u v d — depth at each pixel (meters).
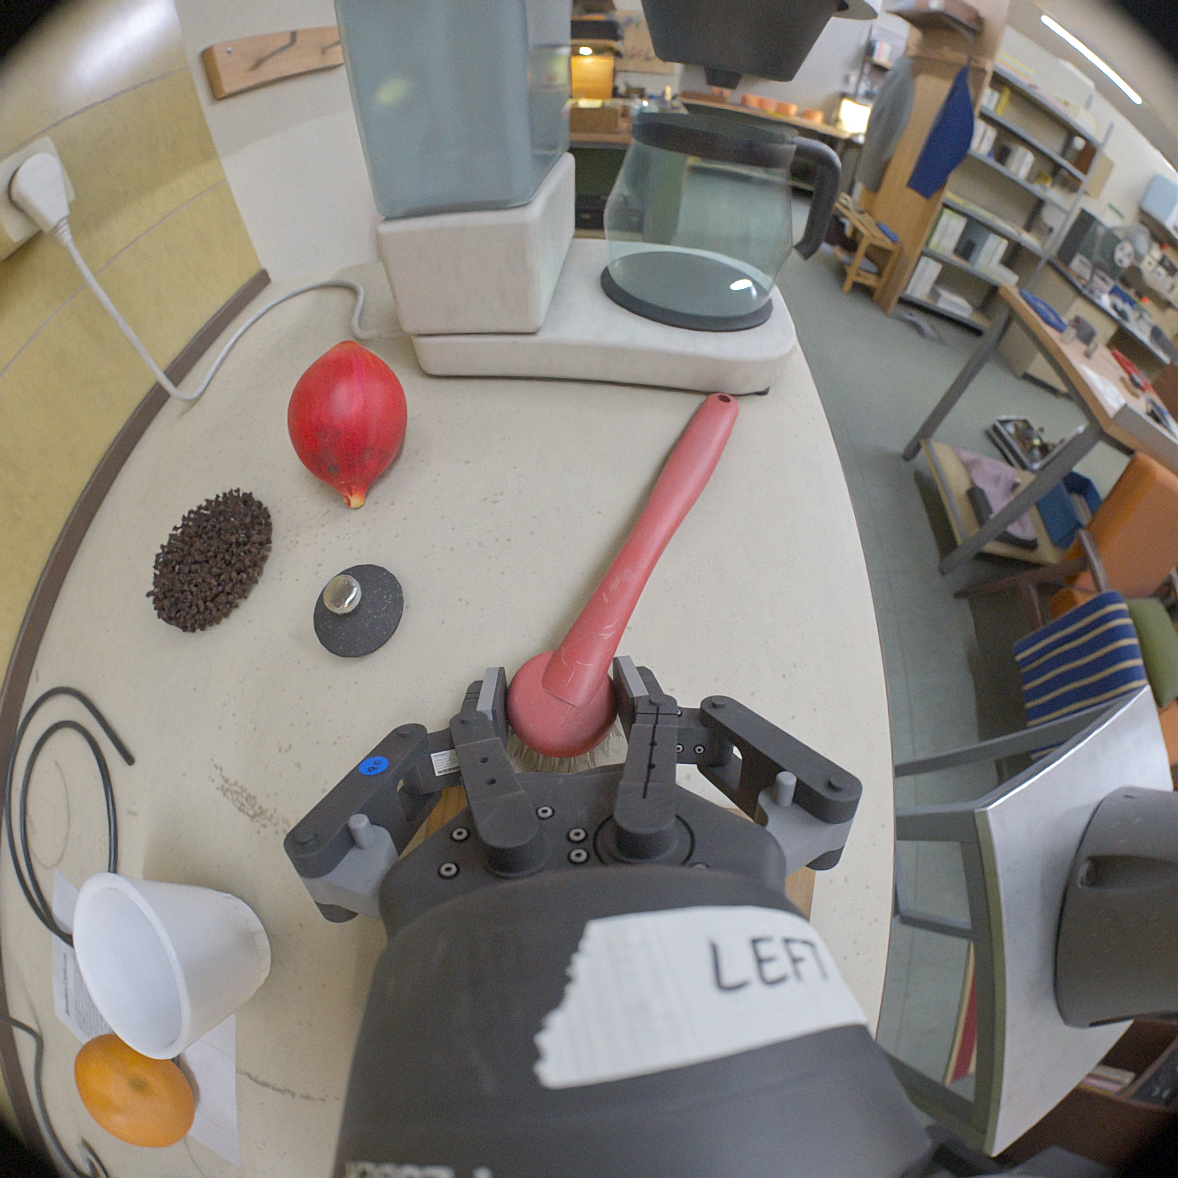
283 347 0.323
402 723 0.190
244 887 0.149
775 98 2.557
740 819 0.087
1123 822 0.173
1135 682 0.508
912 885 0.858
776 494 0.250
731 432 0.272
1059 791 0.224
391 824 0.104
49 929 0.100
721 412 0.257
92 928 0.078
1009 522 0.966
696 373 0.267
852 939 0.146
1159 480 0.499
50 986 0.081
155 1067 0.072
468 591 0.219
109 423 0.243
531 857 0.077
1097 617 0.634
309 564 0.225
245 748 0.179
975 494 1.213
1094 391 0.590
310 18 0.210
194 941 0.092
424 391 0.285
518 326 0.246
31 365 0.146
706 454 0.235
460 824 0.090
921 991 0.712
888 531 1.340
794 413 0.284
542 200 0.196
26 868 0.113
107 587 0.215
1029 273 1.611
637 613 0.216
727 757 0.132
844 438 1.526
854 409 1.611
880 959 0.140
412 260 0.204
